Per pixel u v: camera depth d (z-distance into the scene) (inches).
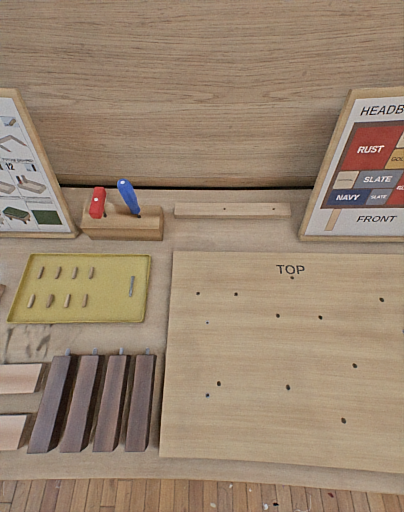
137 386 19.97
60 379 20.33
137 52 17.83
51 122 23.07
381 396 20.04
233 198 28.94
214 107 21.12
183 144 24.56
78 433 18.93
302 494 43.46
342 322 22.21
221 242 26.59
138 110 21.56
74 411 19.46
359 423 19.37
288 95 20.27
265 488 43.80
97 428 19.00
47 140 24.89
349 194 23.13
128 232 25.09
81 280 24.96
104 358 22.03
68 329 23.20
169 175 28.60
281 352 21.24
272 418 19.46
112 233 25.38
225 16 16.06
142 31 16.80
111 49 17.75
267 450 18.73
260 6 15.66
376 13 16.05
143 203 28.83
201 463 19.24
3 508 43.59
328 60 18.19
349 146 20.55
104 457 19.50
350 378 20.51
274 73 18.84
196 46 17.41
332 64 18.42
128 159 26.59
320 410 19.66
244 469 19.09
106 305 23.88
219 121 22.26
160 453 18.73
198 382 20.41
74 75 19.37
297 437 19.02
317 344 21.49
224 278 23.93
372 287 23.45
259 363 20.91
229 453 18.68
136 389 19.89
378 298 23.04
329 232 25.80
